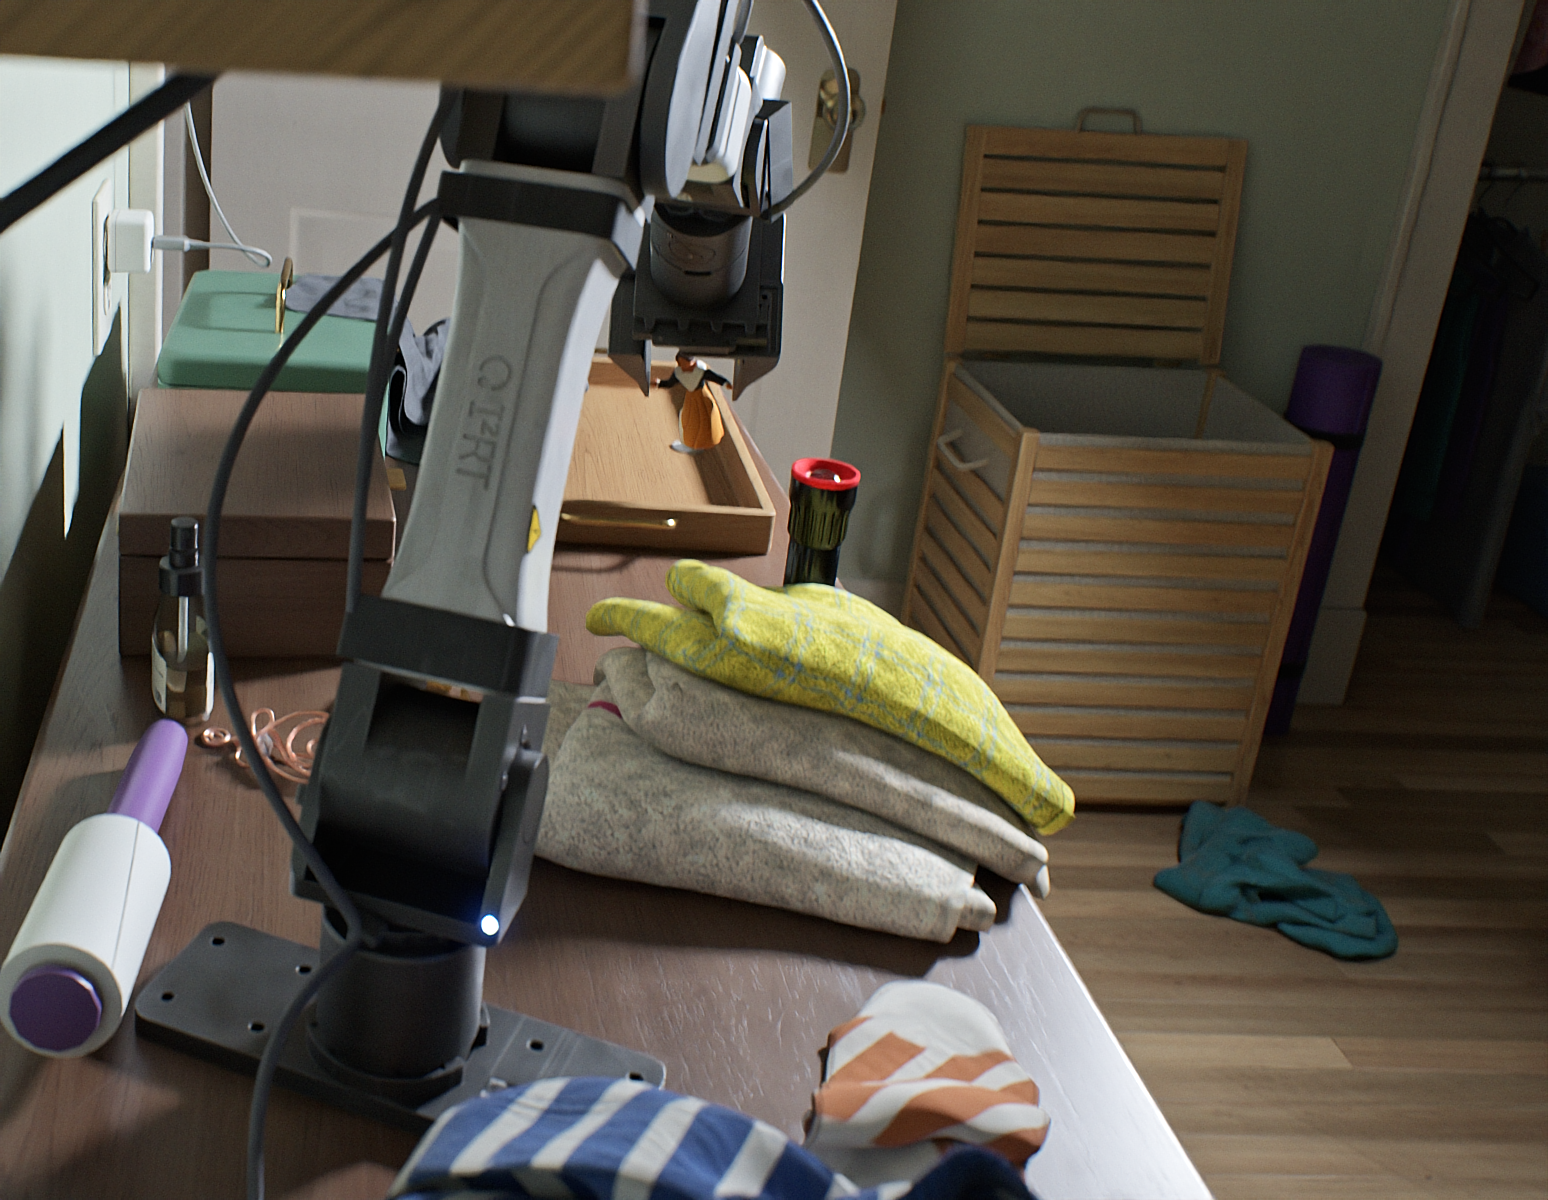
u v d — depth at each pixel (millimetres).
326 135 2414
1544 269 3018
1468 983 2233
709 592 900
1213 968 2229
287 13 277
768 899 792
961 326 2619
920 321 2689
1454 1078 2059
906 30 2535
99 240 1249
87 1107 657
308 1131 652
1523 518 3356
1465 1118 1996
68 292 1143
